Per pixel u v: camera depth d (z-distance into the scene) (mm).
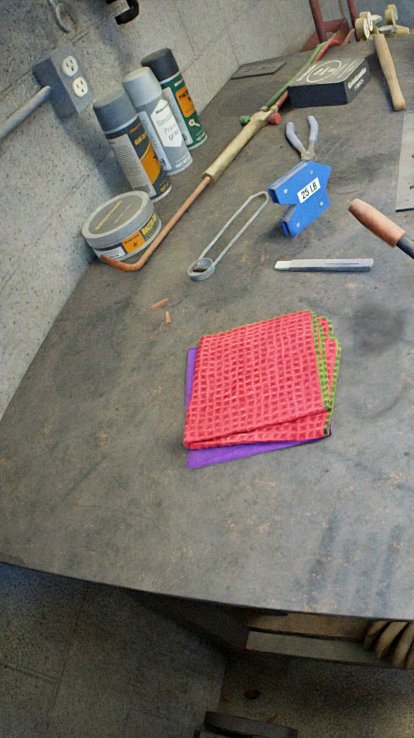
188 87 1128
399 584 442
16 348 702
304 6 1794
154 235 833
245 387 582
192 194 859
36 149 715
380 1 2158
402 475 504
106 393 635
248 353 613
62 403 639
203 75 1185
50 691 694
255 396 571
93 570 488
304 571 461
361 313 642
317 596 446
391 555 459
